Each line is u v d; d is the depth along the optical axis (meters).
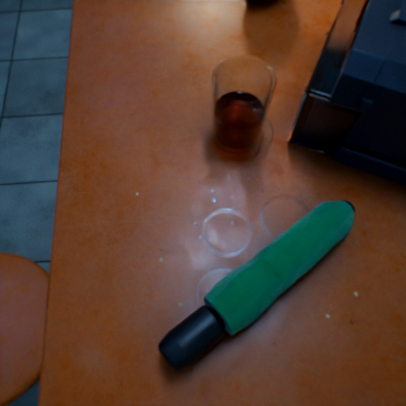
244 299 0.376
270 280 0.389
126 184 0.492
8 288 0.744
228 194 0.485
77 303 0.429
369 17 0.391
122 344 0.411
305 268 0.407
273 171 0.499
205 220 0.471
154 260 0.450
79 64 0.579
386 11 0.394
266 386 0.393
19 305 0.730
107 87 0.560
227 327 0.387
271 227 0.466
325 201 0.444
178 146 0.516
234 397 0.389
